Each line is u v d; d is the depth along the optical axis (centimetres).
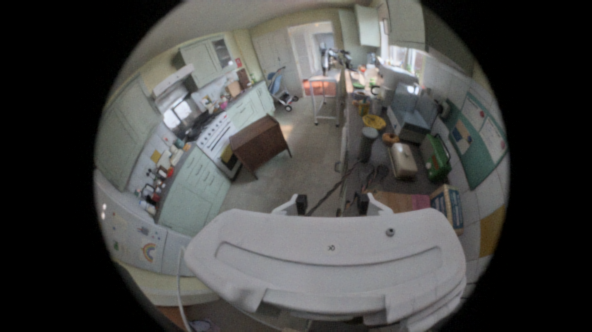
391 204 34.9
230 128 145.9
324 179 149.0
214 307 63.5
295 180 156.0
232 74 164.5
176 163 86.5
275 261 5.5
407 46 17.3
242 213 9.5
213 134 121.4
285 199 144.0
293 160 174.9
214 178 135.2
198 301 44.7
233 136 135.2
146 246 29.7
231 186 171.3
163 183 77.5
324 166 159.4
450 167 23.6
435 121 38.6
